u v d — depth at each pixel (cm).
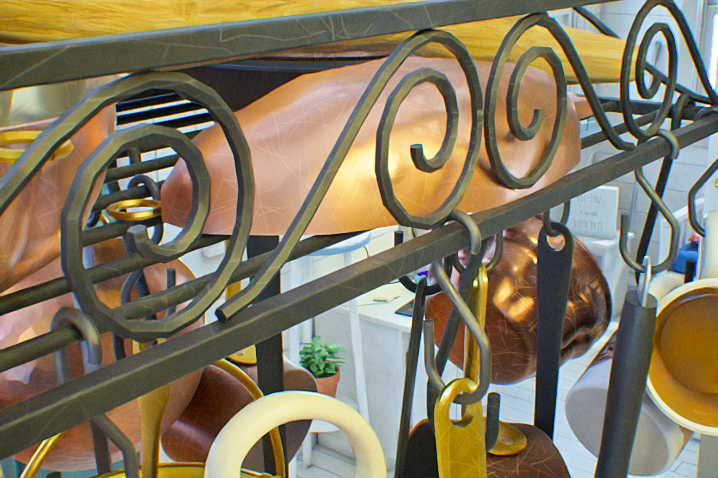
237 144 25.9
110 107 28.4
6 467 296.5
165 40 23.1
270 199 34.5
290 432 83.2
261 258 32.6
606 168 43.7
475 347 51.7
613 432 52.2
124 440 29.1
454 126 33.9
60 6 38.4
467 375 53.0
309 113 35.7
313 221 34.5
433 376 37.5
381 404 346.2
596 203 476.0
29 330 64.0
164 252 24.5
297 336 314.5
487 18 33.9
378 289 363.8
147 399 44.2
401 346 334.2
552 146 40.0
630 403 51.4
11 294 29.5
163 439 79.7
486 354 35.6
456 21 32.4
